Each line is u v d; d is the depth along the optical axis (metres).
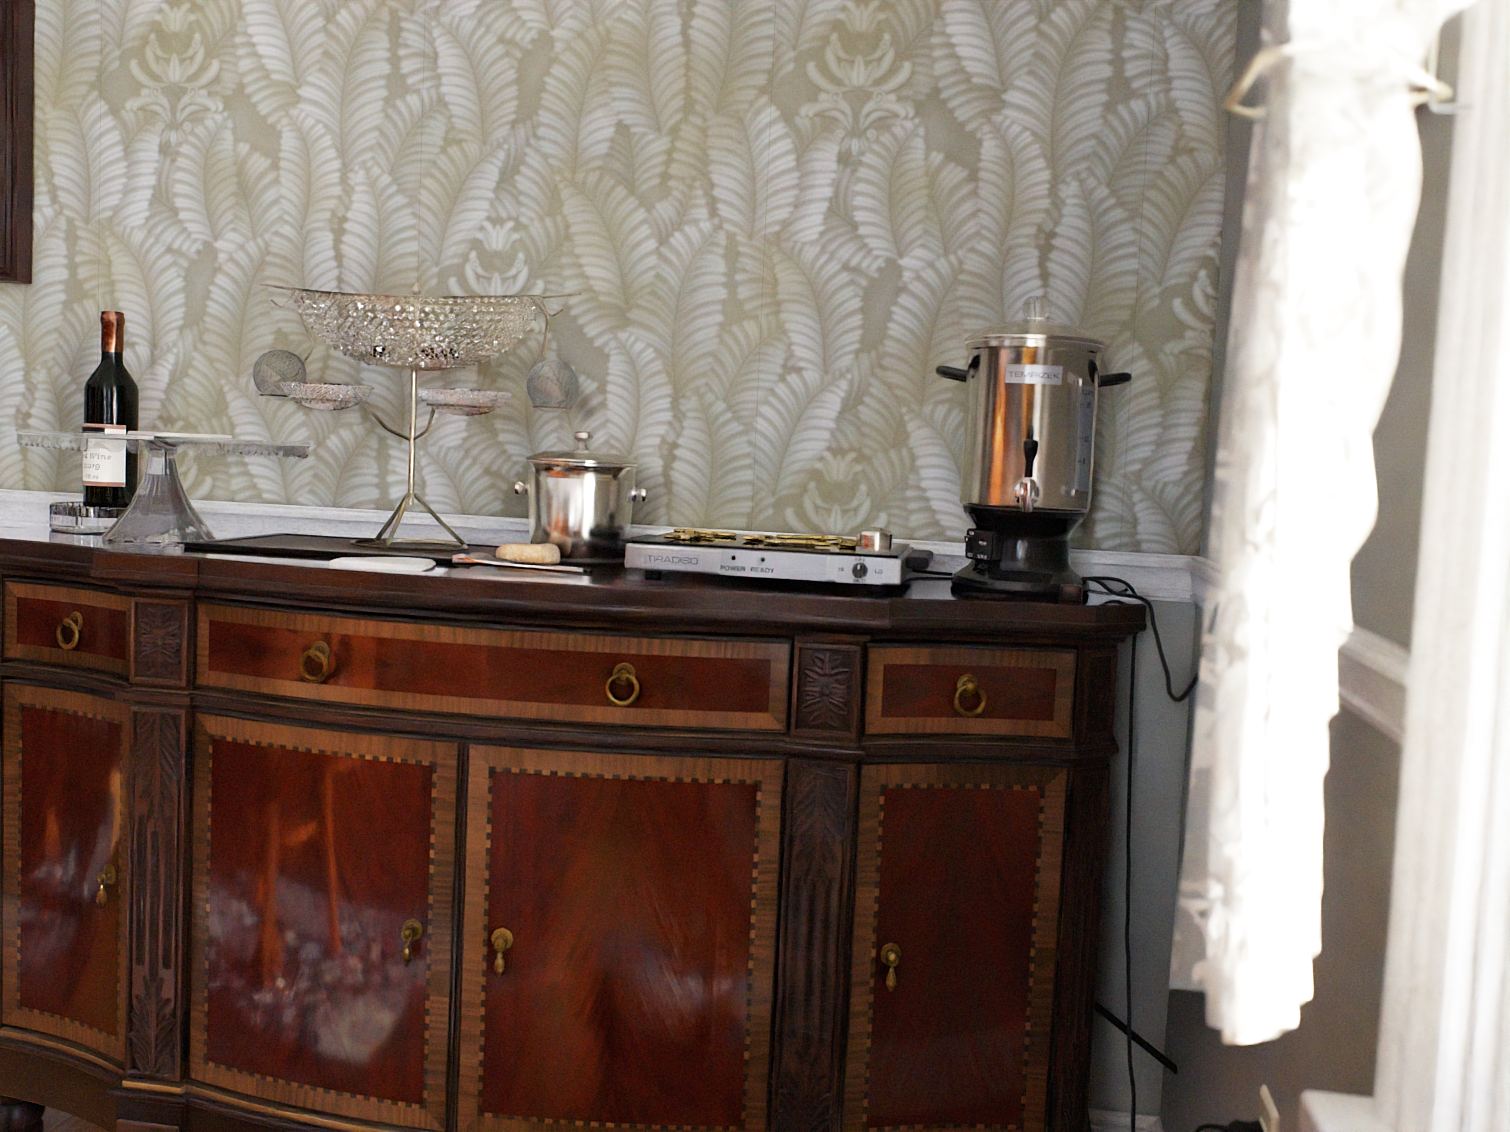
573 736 1.649
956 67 1.987
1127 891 1.854
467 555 1.752
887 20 1.998
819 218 2.032
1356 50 0.706
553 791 1.666
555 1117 1.695
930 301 2.015
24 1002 1.946
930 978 1.712
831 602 1.607
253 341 2.185
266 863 1.754
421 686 1.680
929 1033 1.717
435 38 2.106
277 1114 1.770
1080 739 1.697
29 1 2.188
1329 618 0.686
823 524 2.061
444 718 1.691
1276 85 0.834
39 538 1.898
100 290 2.220
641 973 1.678
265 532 2.194
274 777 1.743
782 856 1.847
